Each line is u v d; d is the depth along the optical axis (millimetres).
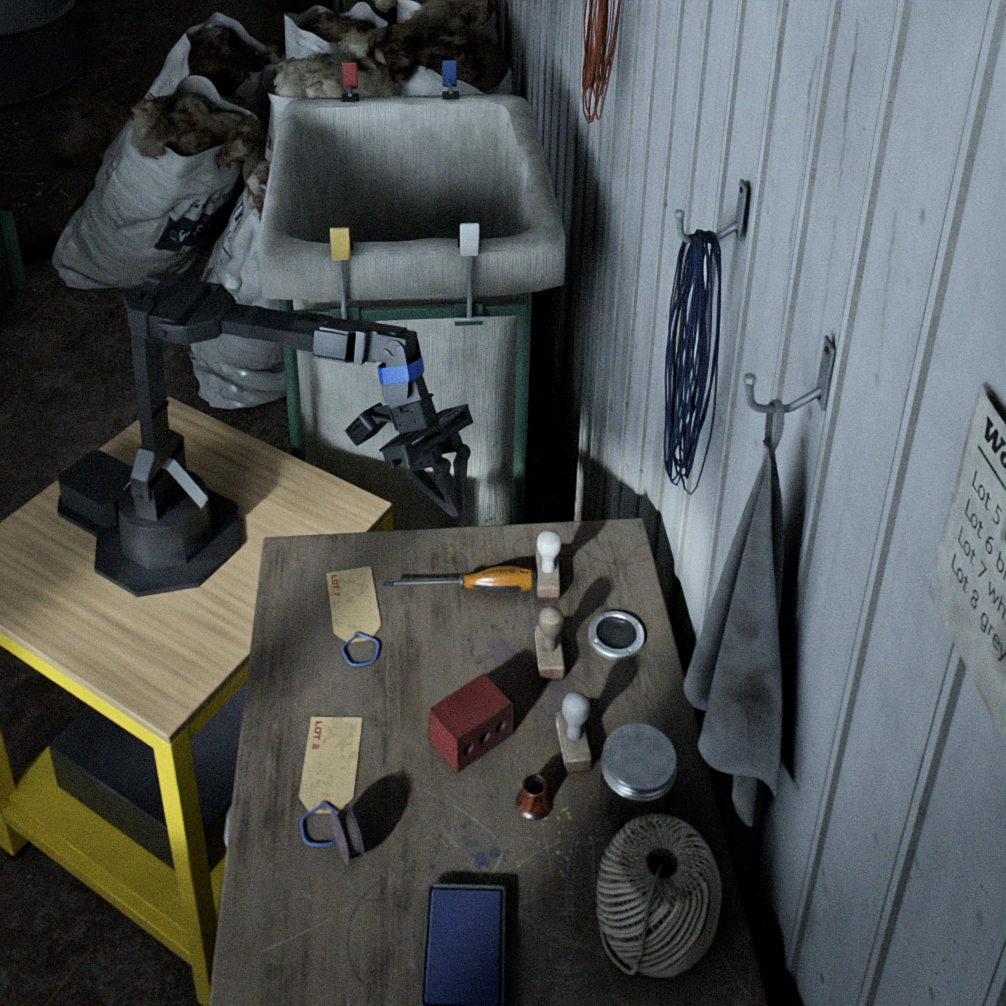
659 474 1644
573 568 1528
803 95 1037
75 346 3221
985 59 707
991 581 708
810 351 1035
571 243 2456
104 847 1863
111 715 1566
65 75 4666
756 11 1165
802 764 1085
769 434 1015
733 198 1262
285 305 1851
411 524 2112
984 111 717
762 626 1055
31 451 2860
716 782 1377
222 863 1844
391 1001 1080
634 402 1834
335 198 2332
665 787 1177
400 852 1200
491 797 1253
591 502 2287
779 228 1112
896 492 855
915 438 827
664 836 1117
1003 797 716
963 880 771
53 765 1925
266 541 1561
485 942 1113
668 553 1621
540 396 3063
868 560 906
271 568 1521
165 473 1712
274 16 5350
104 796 1863
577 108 2319
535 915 1148
